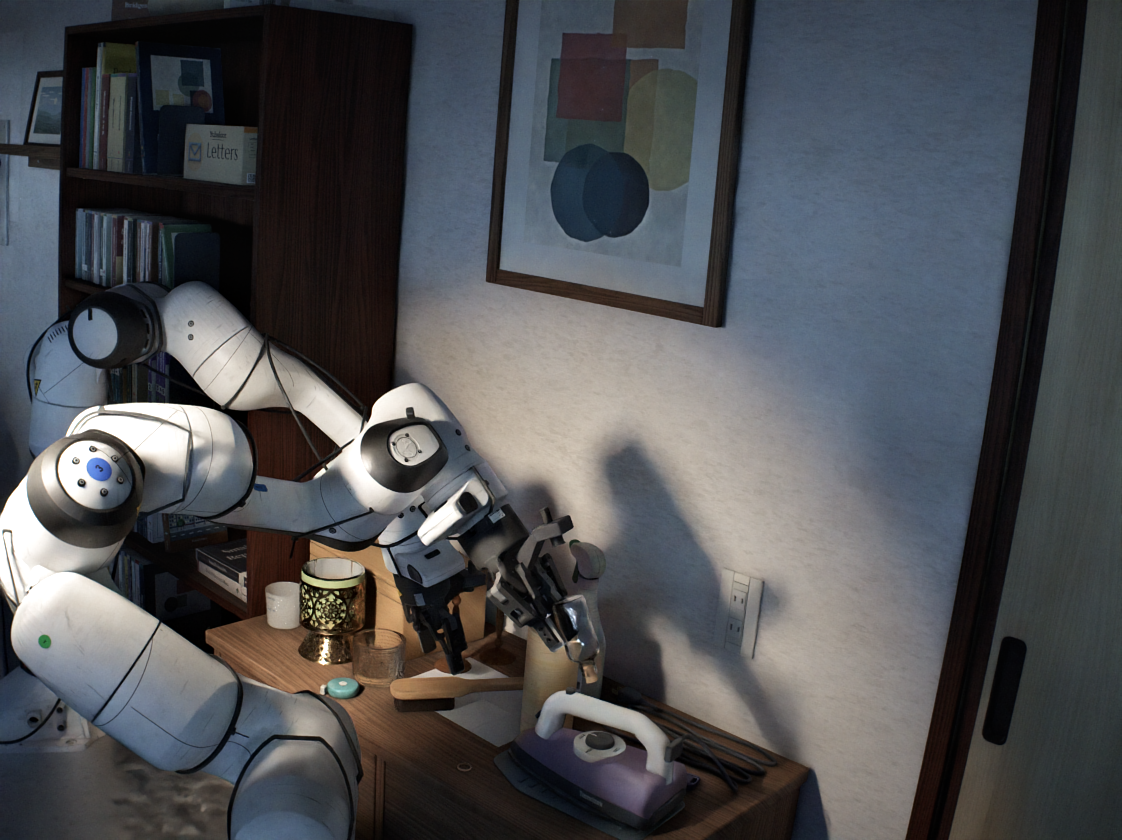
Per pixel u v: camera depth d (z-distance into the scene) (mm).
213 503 1137
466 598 1876
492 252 1867
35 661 929
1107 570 1286
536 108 1775
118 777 1587
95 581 995
